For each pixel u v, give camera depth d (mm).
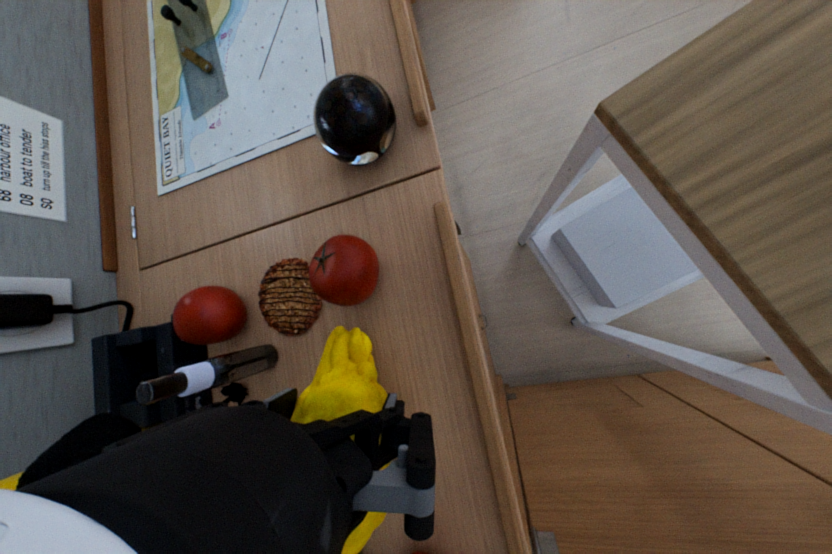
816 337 202
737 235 219
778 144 215
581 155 327
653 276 638
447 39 1095
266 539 51
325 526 68
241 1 320
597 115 266
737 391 306
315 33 285
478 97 1043
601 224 676
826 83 209
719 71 229
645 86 244
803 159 210
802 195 209
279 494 59
